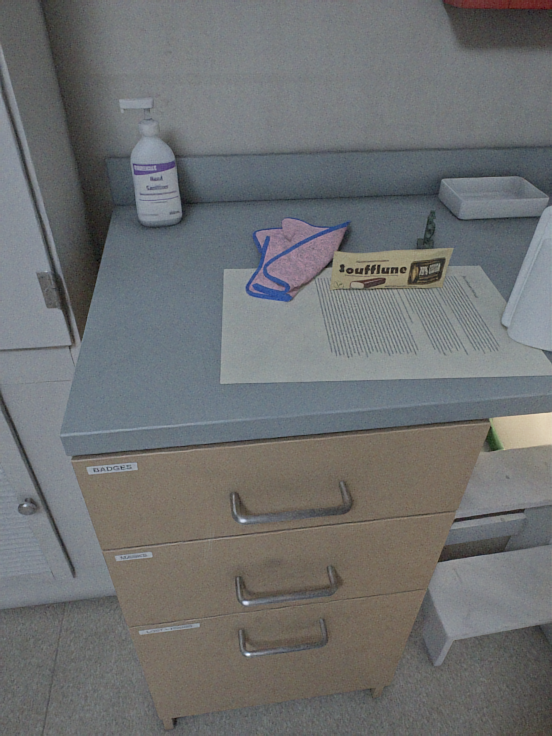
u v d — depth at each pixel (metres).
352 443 0.582
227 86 0.864
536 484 1.086
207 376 0.587
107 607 1.299
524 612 1.094
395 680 1.184
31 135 0.666
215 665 0.891
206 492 0.600
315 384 0.580
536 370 0.604
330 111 0.910
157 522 0.622
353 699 1.153
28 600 1.282
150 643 0.810
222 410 0.545
